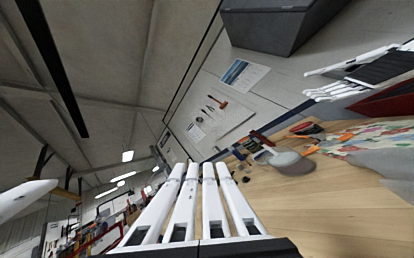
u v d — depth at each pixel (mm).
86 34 1384
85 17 1269
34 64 1424
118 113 2751
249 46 675
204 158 1181
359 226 103
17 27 1147
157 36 1778
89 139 3086
